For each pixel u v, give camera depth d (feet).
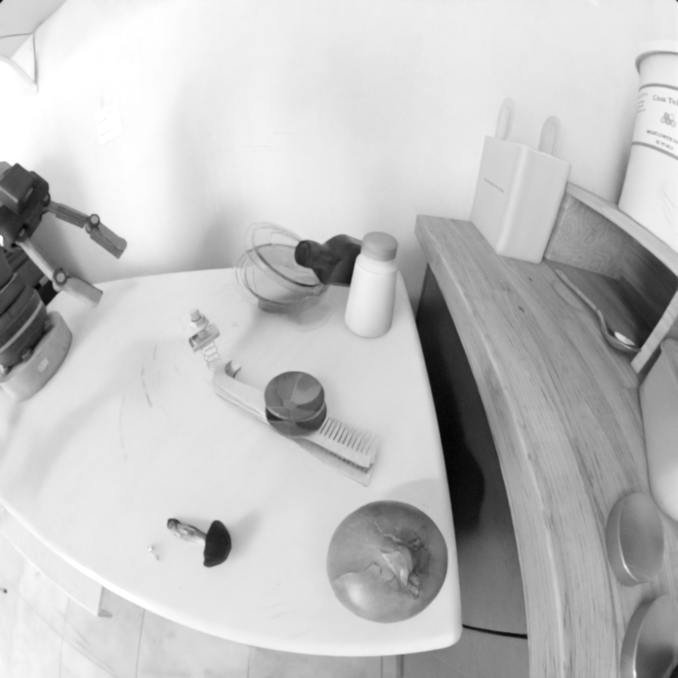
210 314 1.186
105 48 0.649
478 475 0.972
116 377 0.917
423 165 1.392
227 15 0.736
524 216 1.061
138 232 1.670
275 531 0.598
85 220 0.473
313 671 1.758
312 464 0.729
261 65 0.991
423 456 0.741
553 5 0.448
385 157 1.381
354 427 0.767
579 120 0.943
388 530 0.409
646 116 0.361
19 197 0.250
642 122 0.401
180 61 0.889
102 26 0.514
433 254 1.285
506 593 0.595
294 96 1.137
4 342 0.628
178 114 1.130
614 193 1.192
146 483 0.645
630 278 1.109
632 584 0.232
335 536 0.455
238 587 0.492
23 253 1.176
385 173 1.450
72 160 1.141
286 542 0.581
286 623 0.442
